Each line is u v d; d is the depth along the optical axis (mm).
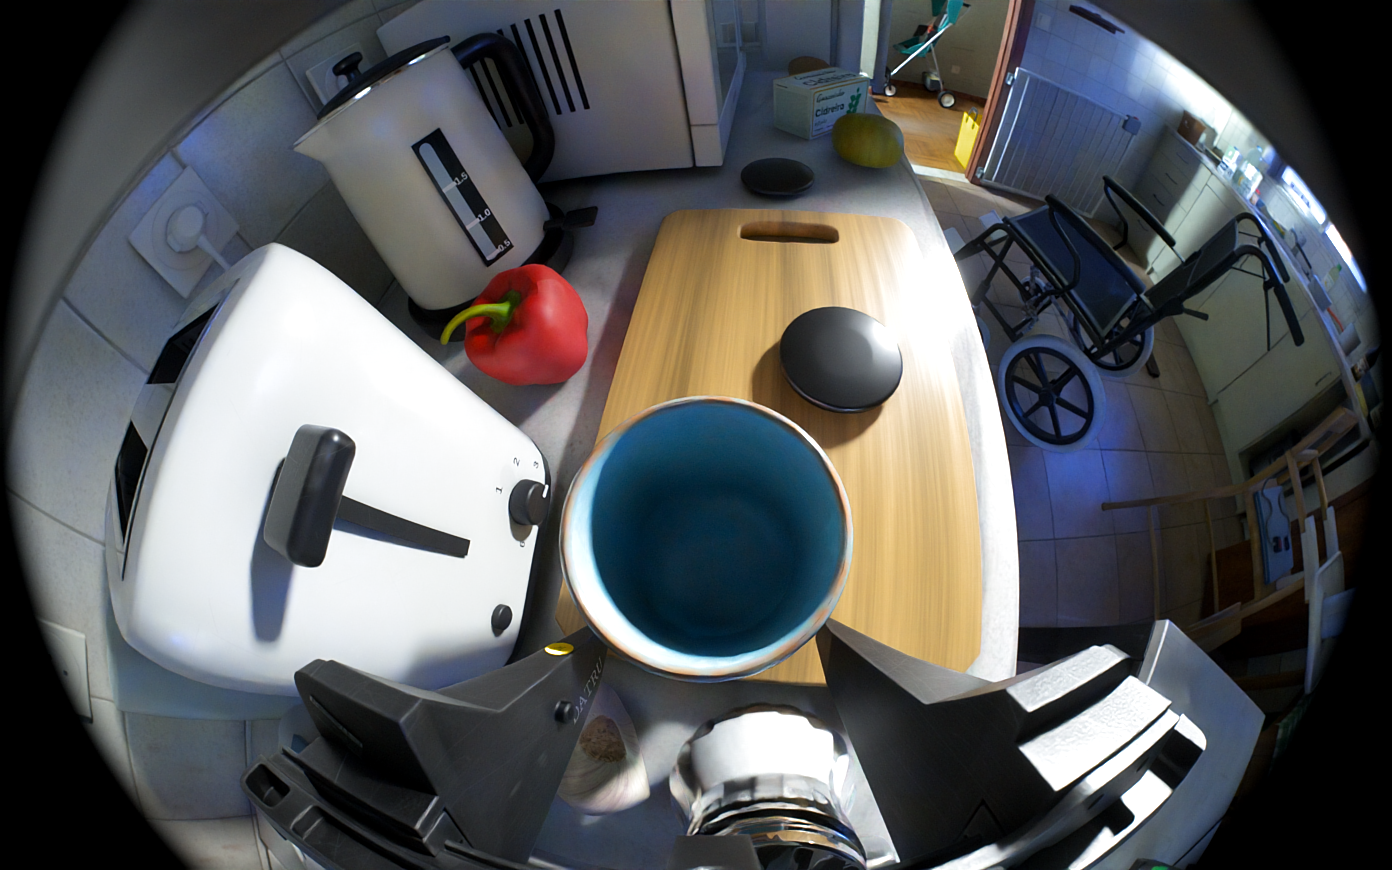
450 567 127
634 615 111
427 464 122
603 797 99
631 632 90
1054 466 958
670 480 156
